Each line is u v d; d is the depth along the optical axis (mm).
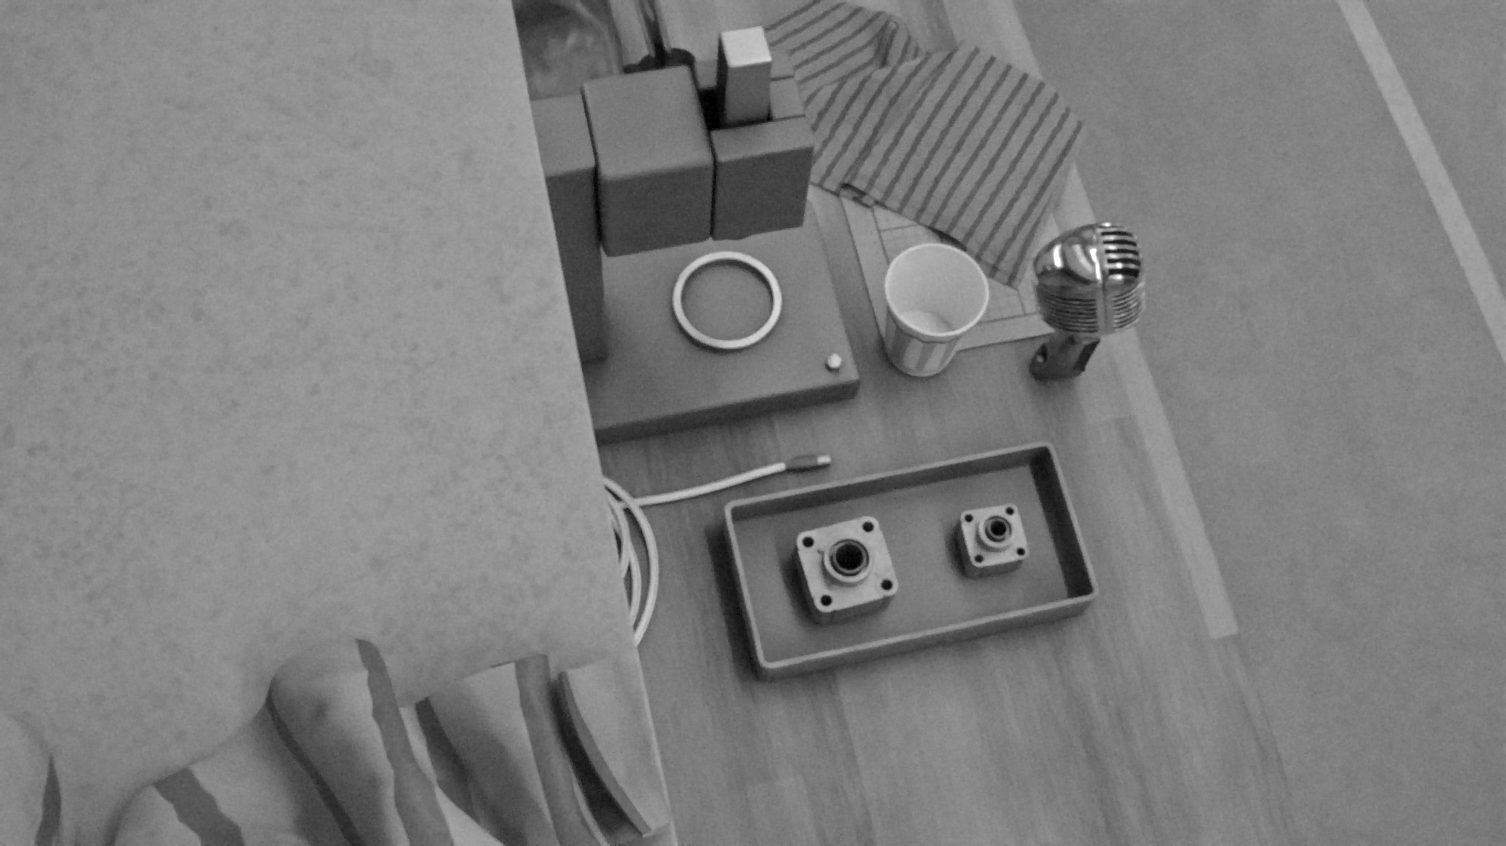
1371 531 2178
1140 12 2548
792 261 1254
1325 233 2385
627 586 1171
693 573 1178
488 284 431
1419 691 2081
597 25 1333
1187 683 1160
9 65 455
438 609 392
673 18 1394
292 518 400
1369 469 2219
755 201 1029
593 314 1139
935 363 1228
